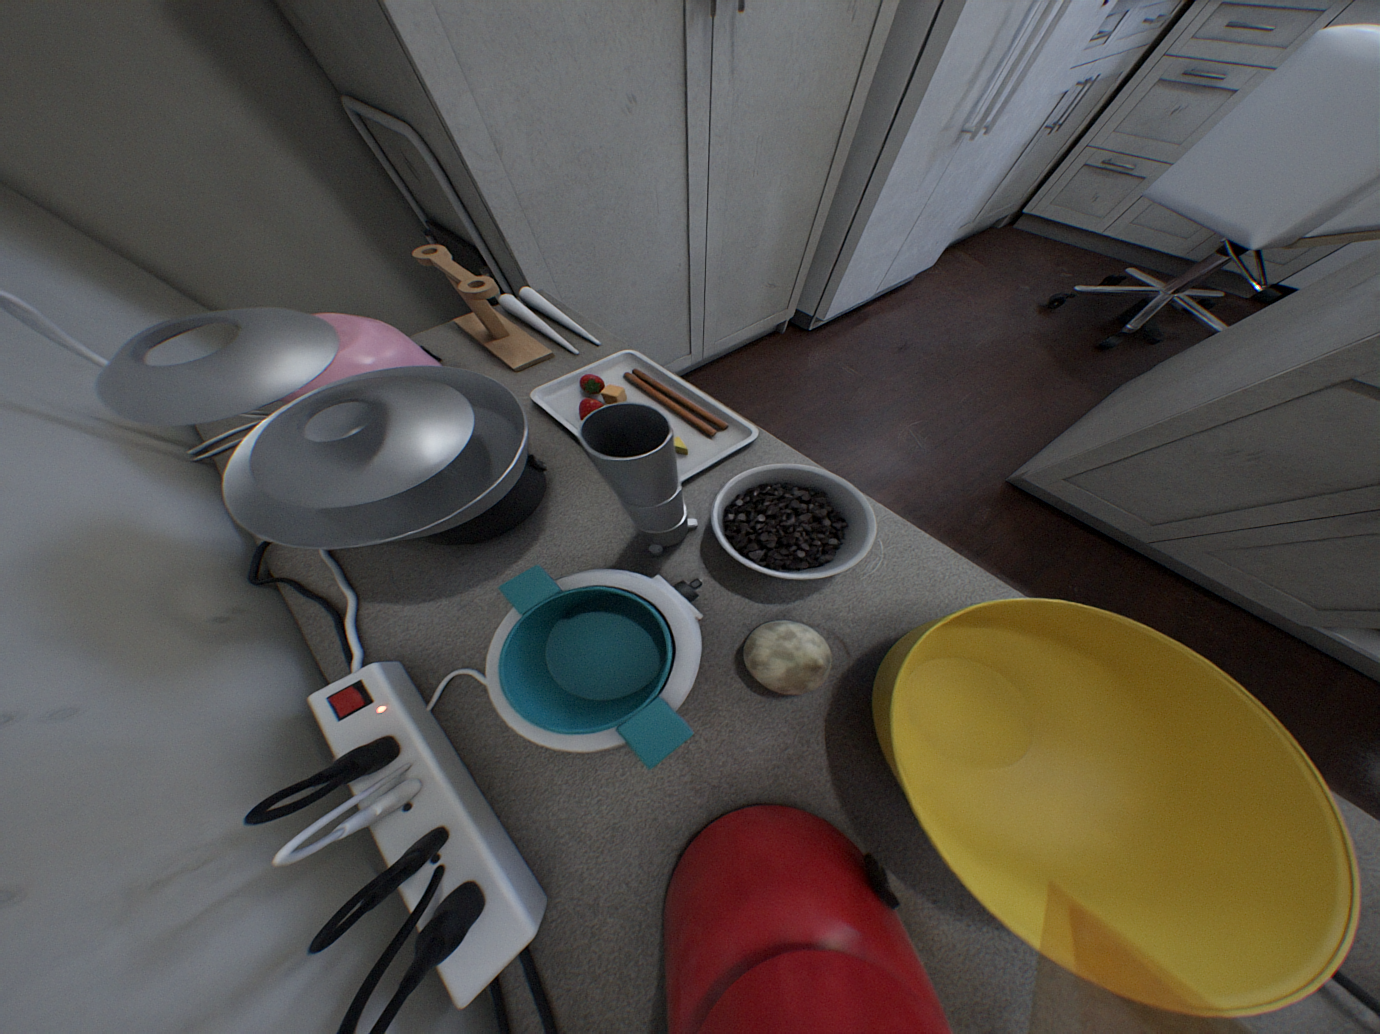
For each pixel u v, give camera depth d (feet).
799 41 2.292
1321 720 2.876
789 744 0.875
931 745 0.861
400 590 1.078
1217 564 3.019
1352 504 2.234
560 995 0.683
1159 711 0.750
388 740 0.776
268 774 0.742
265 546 1.122
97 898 0.493
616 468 0.507
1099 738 0.807
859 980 0.451
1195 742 0.703
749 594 1.058
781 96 2.507
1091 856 0.678
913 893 0.745
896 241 4.356
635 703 0.714
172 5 1.836
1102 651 0.796
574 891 0.753
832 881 0.604
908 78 2.788
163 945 0.502
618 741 0.668
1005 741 0.864
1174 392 2.993
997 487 3.996
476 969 0.616
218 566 1.043
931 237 4.793
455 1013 0.663
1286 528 2.537
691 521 1.120
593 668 0.859
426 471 0.733
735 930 0.541
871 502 1.206
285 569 1.116
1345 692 2.970
